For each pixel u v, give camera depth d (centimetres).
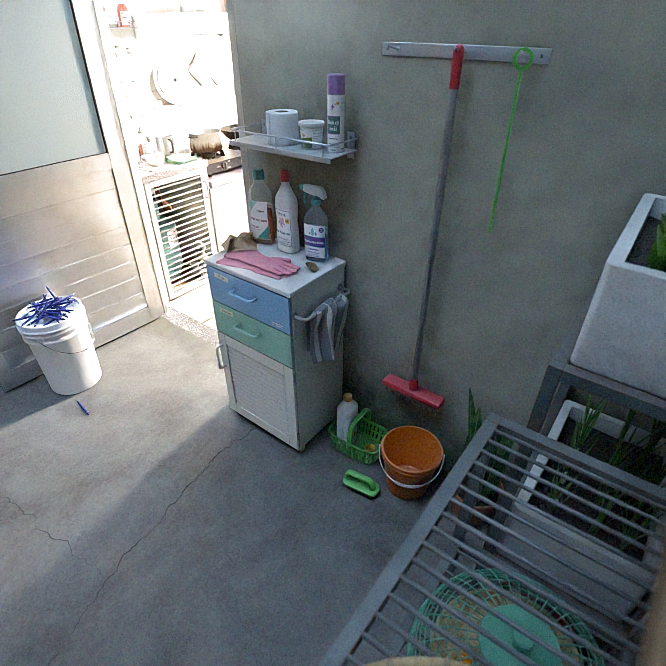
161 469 190.5
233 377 200.6
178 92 311.2
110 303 257.9
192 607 144.6
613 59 95.5
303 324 162.6
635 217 87.2
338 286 172.3
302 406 182.6
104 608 143.7
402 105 129.9
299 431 188.1
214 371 244.6
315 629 139.5
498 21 105.5
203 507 175.6
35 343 207.3
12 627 137.9
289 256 172.2
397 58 124.4
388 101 131.9
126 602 145.5
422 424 186.1
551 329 133.2
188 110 330.9
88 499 177.8
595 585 101.6
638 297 69.4
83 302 245.0
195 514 173.0
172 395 228.7
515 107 112.1
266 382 184.6
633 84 95.4
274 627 139.9
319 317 157.5
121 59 271.9
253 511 174.3
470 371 158.7
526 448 93.5
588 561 99.7
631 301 70.3
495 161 121.2
